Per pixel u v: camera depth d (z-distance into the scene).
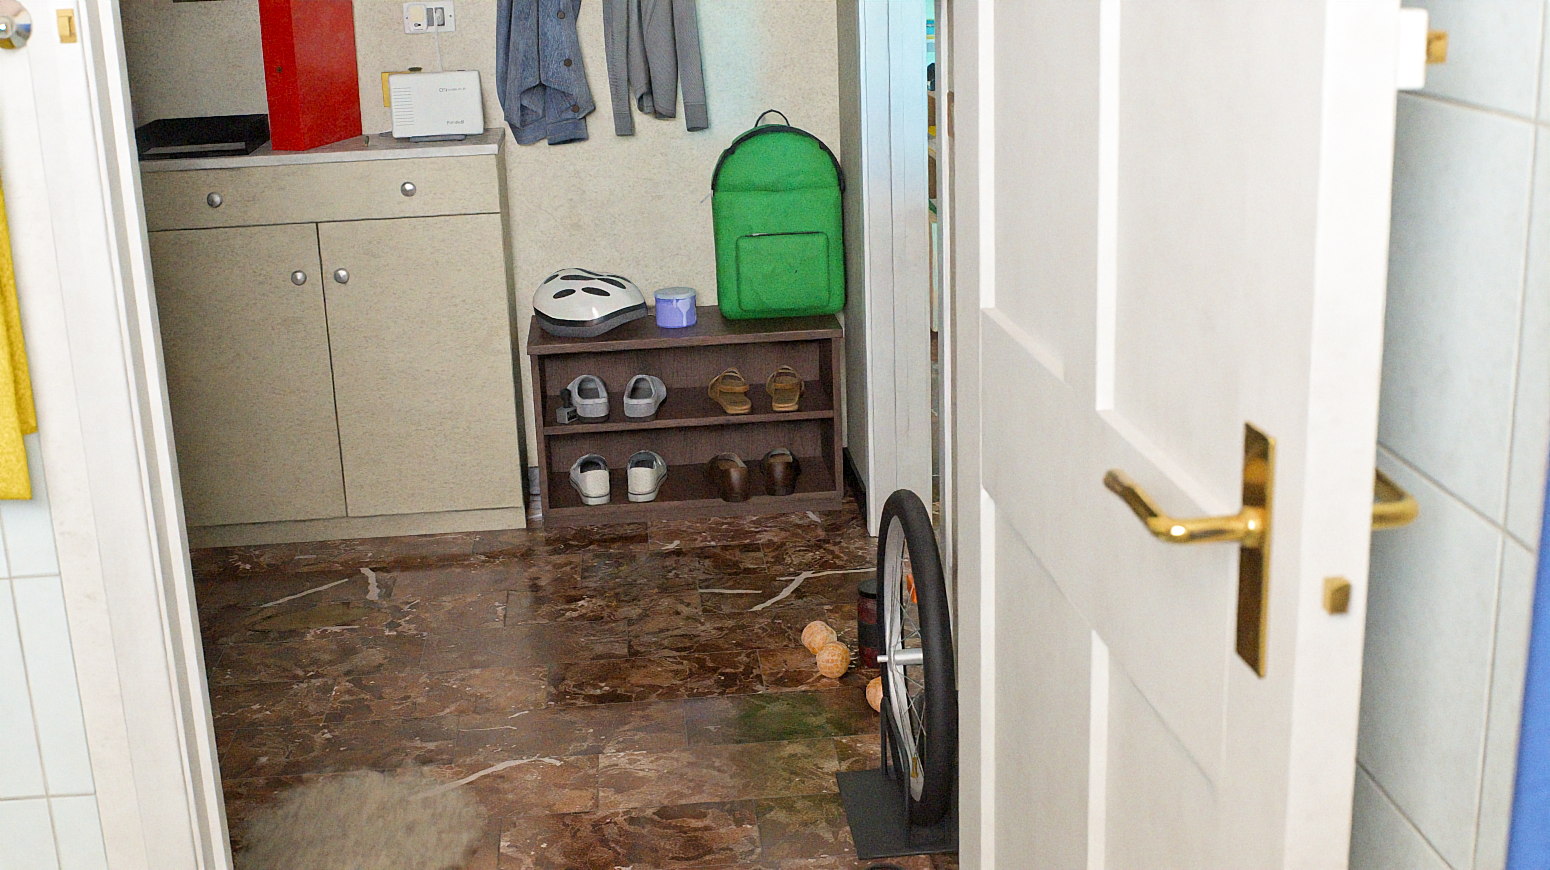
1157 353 1.270
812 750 3.052
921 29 3.759
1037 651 1.666
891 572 2.930
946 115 2.875
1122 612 1.349
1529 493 1.059
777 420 4.144
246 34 4.084
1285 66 0.979
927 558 2.567
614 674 3.383
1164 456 1.266
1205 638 1.171
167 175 3.848
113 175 1.755
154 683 1.869
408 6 4.073
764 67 4.216
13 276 1.701
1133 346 1.323
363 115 4.159
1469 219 1.114
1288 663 1.034
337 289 3.951
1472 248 1.112
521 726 3.180
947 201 2.914
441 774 3.011
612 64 4.038
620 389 4.375
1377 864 1.315
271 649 3.551
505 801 2.913
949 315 2.967
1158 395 1.274
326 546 4.124
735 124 4.247
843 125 4.195
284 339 3.970
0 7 1.665
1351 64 0.929
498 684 3.356
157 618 1.852
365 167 3.884
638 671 3.392
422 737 3.149
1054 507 1.521
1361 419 0.985
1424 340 1.189
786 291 4.099
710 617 3.637
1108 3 1.297
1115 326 1.363
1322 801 1.049
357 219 3.933
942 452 3.055
